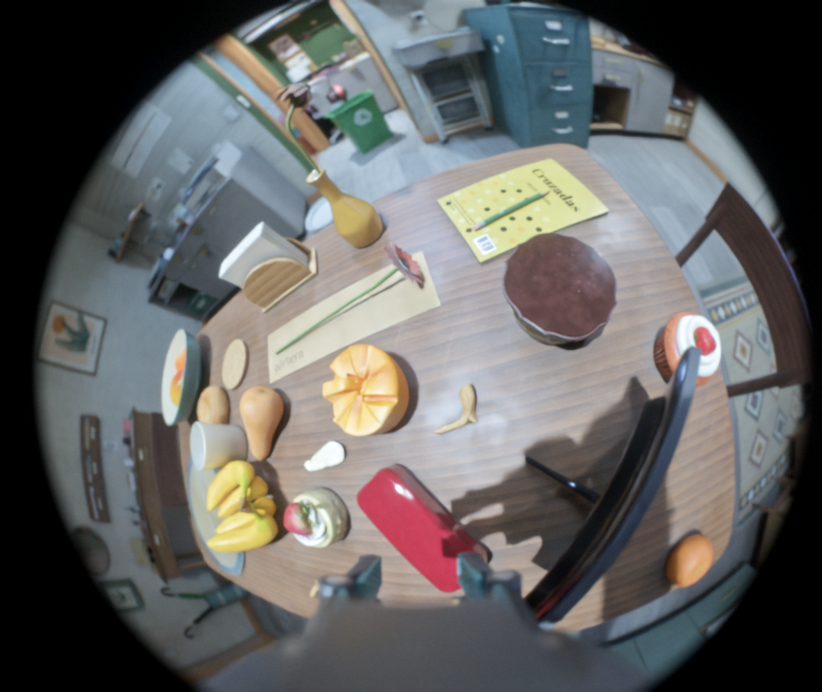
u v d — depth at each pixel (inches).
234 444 13.24
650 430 3.71
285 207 52.41
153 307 53.39
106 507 20.88
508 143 45.62
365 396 9.64
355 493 11.04
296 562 11.62
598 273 7.16
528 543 8.13
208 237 44.76
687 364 2.93
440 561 7.90
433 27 17.15
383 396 9.42
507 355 9.84
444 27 17.14
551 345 9.22
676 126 20.38
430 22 15.55
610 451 7.74
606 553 2.89
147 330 50.68
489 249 10.62
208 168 28.51
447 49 20.52
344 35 29.65
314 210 47.93
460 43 18.80
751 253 4.96
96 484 19.70
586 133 33.10
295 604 11.18
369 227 12.09
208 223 40.90
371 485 9.40
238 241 51.41
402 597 9.25
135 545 24.70
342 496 11.25
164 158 23.70
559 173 9.96
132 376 43.12
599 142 36.82
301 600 11.07
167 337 59.35
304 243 15.83
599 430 8.07
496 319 10.23
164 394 17.69
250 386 15.13
